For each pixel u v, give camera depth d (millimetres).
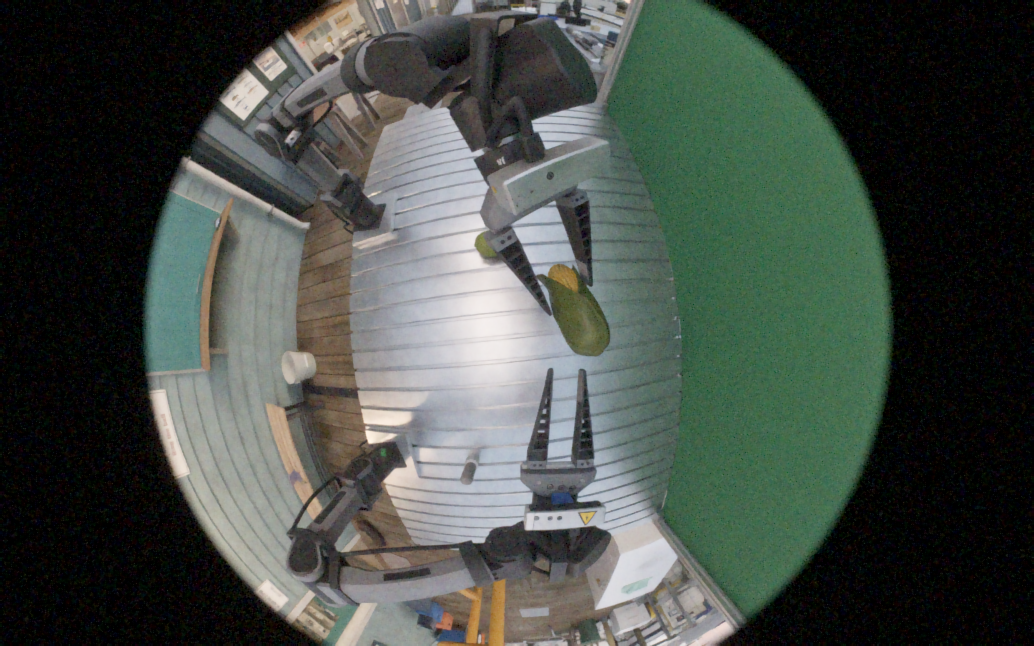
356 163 1260
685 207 363
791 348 146
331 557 79
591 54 401
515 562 144
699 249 357
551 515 166
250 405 604
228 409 387
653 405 463
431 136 490
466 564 136
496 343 467
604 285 473
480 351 466
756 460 177
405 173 489
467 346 466
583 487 217
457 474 454
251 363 687
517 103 73
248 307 685
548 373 258
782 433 135
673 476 441
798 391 121
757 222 182
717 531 189
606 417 462
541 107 90
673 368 467
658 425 461
